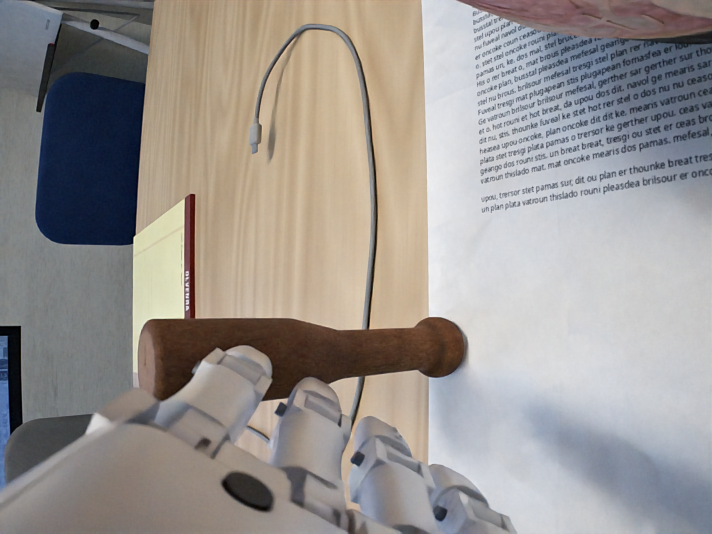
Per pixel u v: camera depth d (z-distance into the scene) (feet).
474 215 0.765
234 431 0.262
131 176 4.196
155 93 2.466
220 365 0.331
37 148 5.561
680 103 0.514
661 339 0.531
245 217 1.463
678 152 0.518
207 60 1.819
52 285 5.690
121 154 4.079
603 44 0.590
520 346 0.690
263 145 1.383
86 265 5.921
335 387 1.061
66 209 3.928
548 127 0.660
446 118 0.817
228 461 0.183
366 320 0.968
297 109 1.233
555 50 0.649
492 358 0.729
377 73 0.975
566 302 0.634
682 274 0.515
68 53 5.718
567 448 0.622
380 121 0.963
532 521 0.656
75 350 5.840
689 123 0.507
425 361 0.738
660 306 0.534
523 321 0.687
